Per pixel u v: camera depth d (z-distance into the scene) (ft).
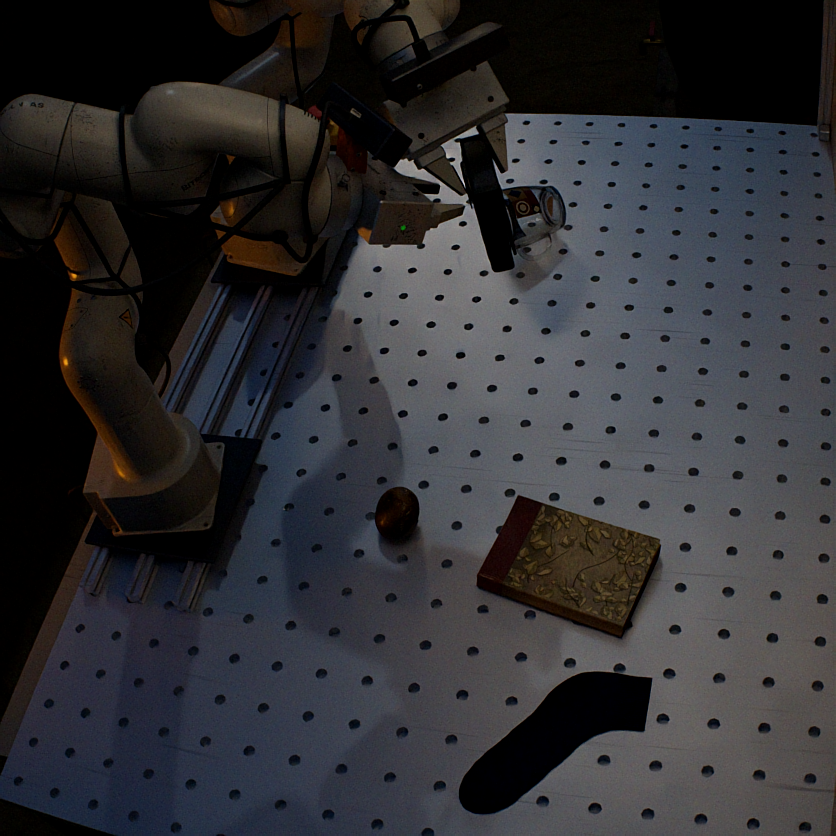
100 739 3.567
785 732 3.176
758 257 4.568
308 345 4.677
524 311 4.586
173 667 3.723
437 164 3.412
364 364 4.541
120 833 3.314
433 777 3.301
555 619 3.606
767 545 3.639
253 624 3.792
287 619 3.784
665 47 8.841
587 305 4.567
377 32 3.260
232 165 2.998
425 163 3.395
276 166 2.887
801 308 4.332
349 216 3.158
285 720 3.519
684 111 8.178
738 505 3.769
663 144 5.194
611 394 4.208
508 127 5.488
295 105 11.153
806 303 4.345
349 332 4.682
